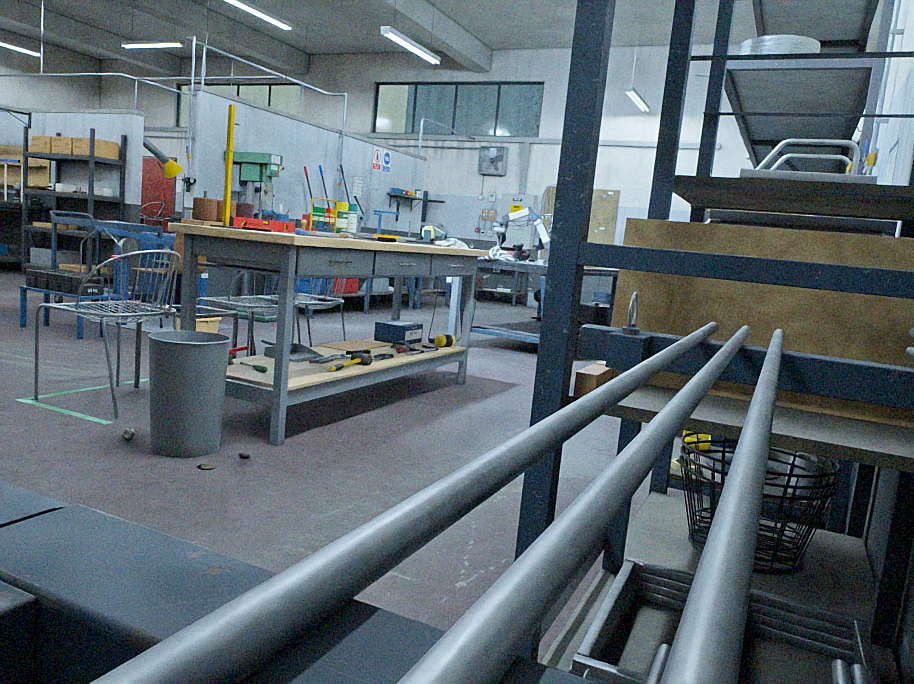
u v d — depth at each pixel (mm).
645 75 10773
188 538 2056
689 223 1107
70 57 14900
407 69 12441
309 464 2803
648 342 616
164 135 14939
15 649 114
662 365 403
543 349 954
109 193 8579
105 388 3679
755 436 235
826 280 806
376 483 2662
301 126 7804
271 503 2374
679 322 1113
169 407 2701
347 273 3277
